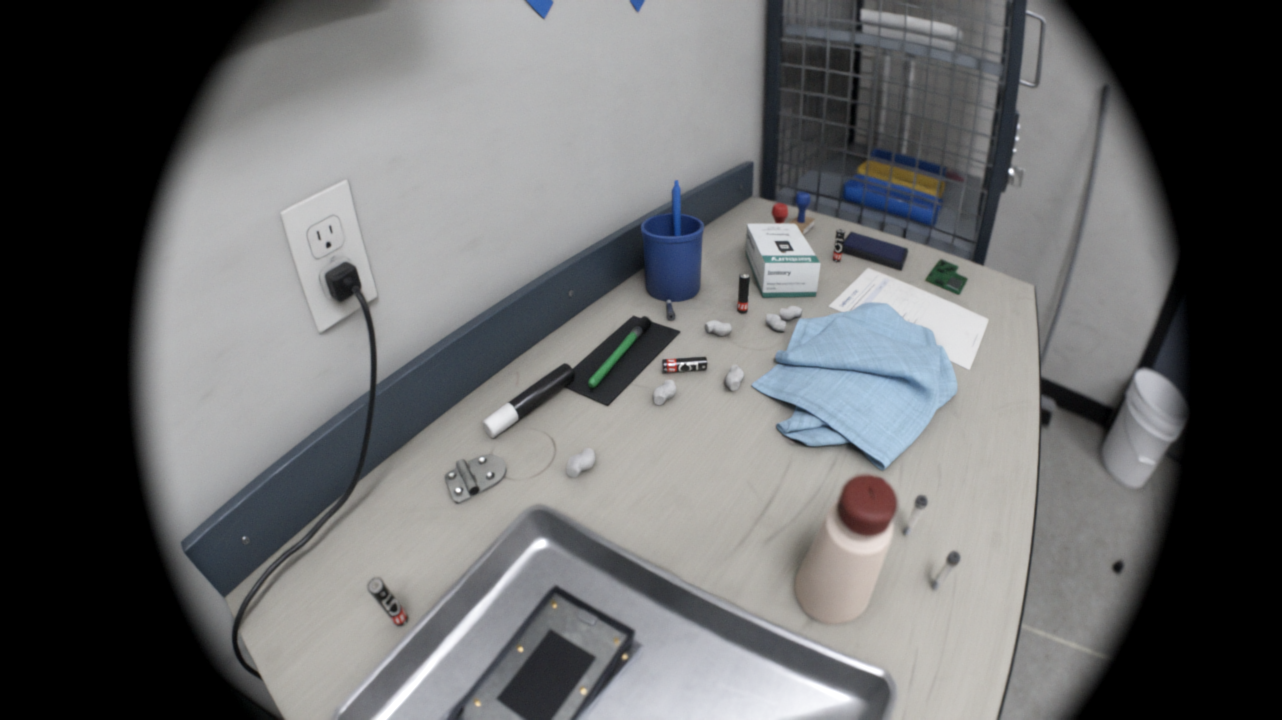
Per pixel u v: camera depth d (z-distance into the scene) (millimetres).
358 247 404
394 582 367
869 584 317
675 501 439
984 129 1514
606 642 324
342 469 429
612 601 363
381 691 278
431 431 508
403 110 396
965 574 356
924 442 477
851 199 1046
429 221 467
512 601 361
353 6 309
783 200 1088
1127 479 1396
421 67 392
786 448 482
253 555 351
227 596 327
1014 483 423
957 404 517
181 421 290
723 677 313
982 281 742
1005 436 473
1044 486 1476
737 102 896
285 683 278
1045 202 1487
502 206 541
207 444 316
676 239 634
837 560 307
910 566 370
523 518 389
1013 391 529
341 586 358
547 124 551
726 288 717
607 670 303
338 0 294
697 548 401
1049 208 1486
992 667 288
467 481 442
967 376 554
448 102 433
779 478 454
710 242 836
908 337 584
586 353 607
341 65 326
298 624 322
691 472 464
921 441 478
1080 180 1353
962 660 298
